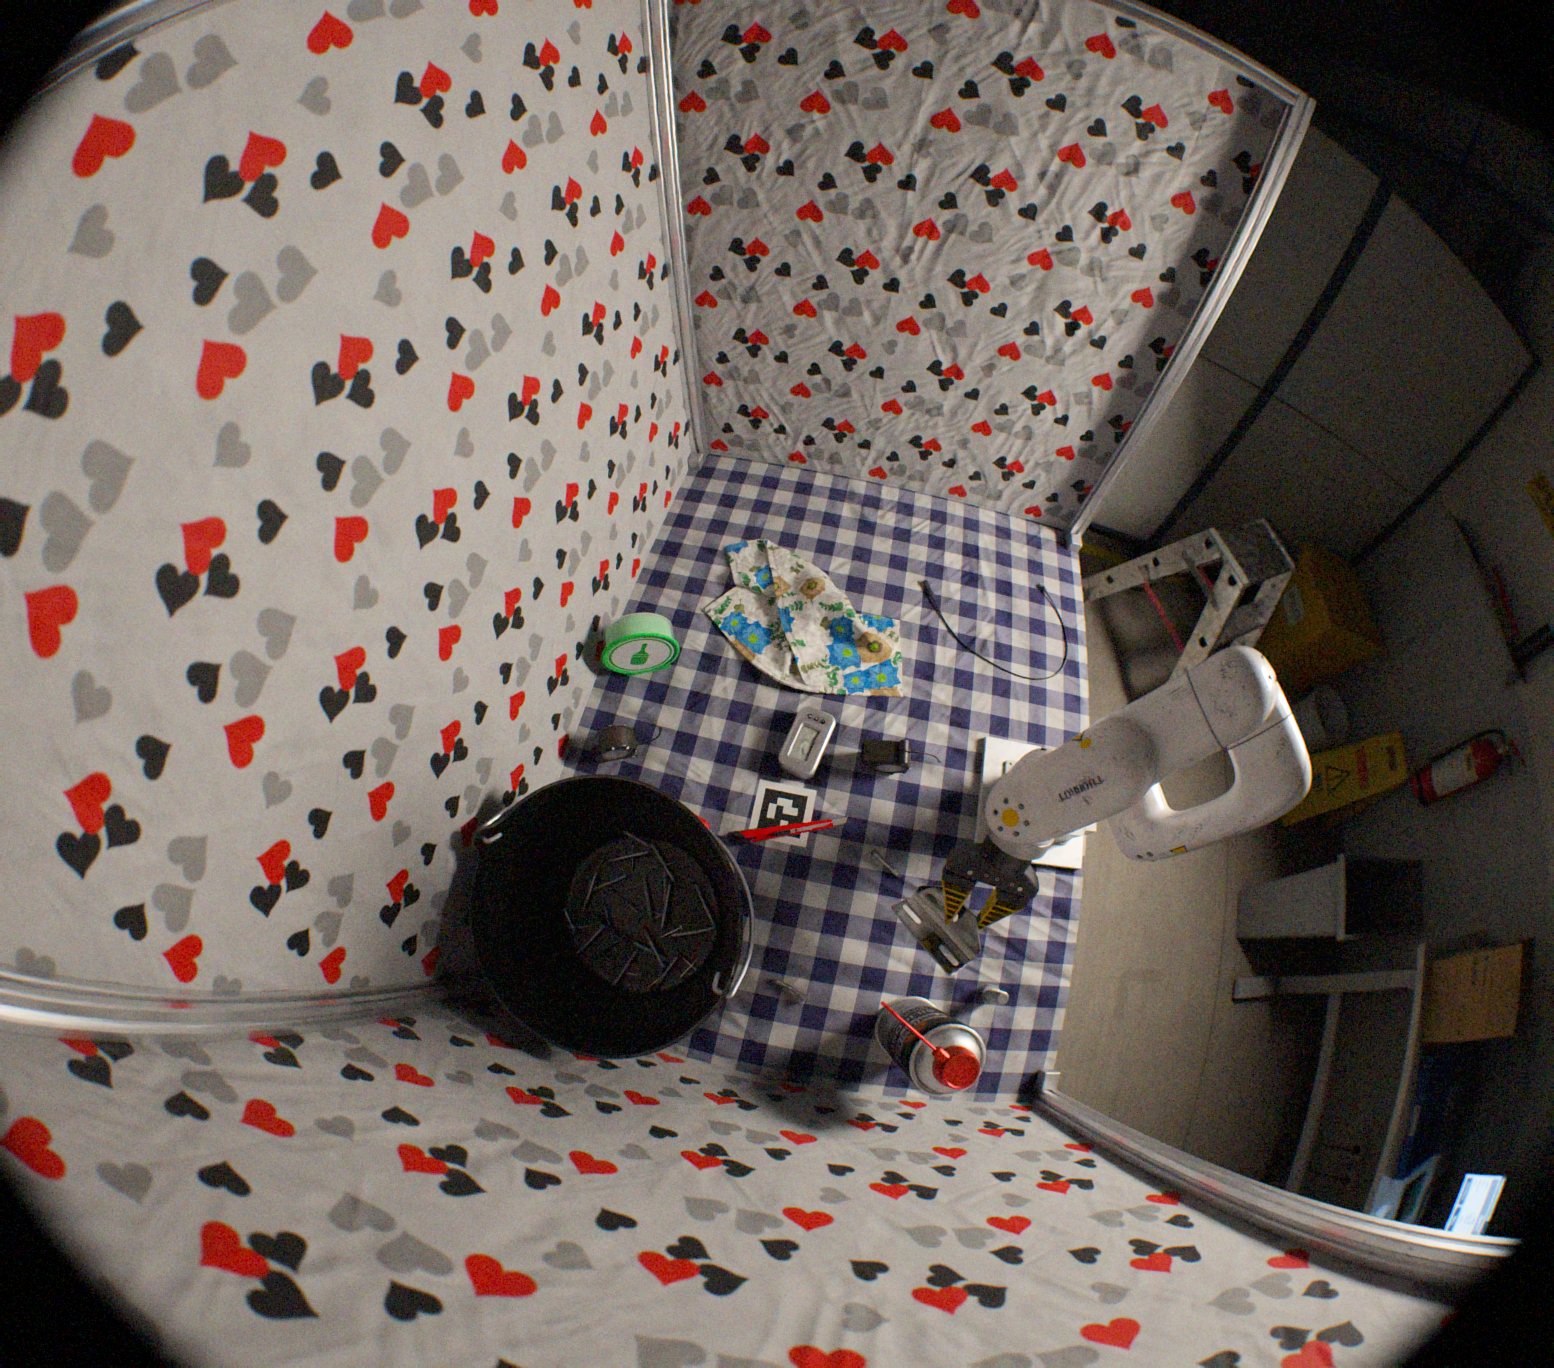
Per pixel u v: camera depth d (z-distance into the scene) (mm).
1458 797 789
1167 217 447
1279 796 338
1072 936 699
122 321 82
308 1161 123
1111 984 1330
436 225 284
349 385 276
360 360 277
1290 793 331
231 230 123
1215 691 341
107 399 93
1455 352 560
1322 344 928
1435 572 1027
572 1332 95
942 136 466
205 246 111
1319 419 1147
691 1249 198
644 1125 375
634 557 946
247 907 236
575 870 734
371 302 263
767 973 685
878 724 863
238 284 149
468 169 280
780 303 777
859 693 884
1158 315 588
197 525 183
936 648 929
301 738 302
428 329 333
